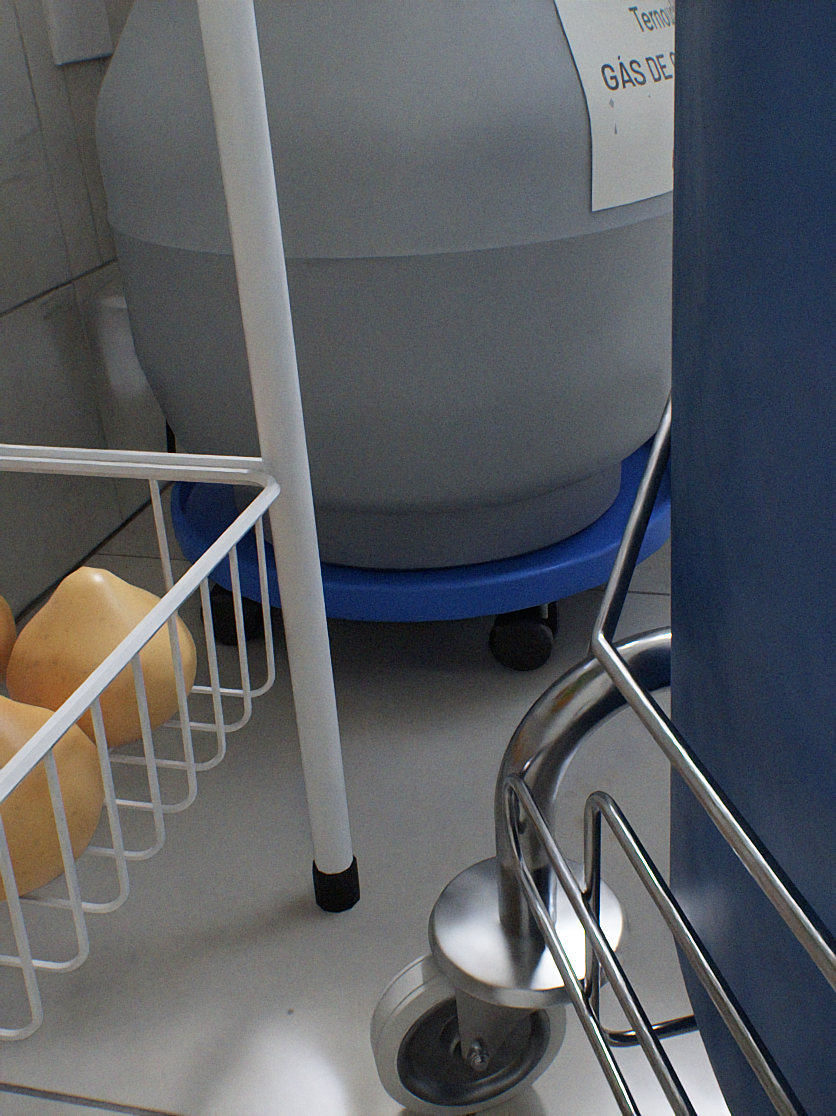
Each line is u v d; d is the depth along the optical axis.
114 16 0.907
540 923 0.372
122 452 0.482
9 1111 0.475
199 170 0.580
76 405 0.886
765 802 0.241
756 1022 0.278
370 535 0.696
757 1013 0.276
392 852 0.595
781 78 0.156
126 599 0.434
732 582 0.225
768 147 0.163
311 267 0.578
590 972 0.342
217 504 0.811
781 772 0.224
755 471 0.193
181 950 0.545
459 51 0.550
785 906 0.202
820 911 0.227
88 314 0.894
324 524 0.704
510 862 0.410
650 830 0.599
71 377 0.877
